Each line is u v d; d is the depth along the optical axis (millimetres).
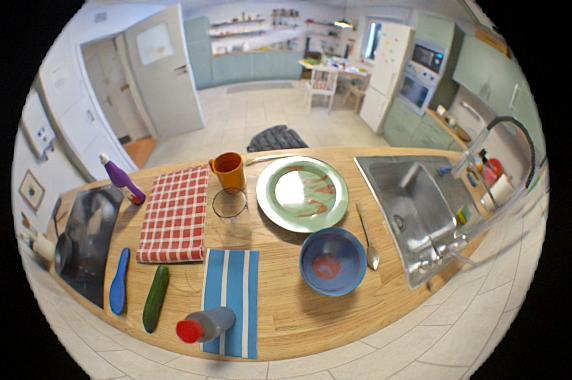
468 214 360
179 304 259
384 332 202
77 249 248
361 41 2456
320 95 3201
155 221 379
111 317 170
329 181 463
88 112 591
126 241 331
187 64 1431
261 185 439
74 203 369
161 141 2144
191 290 286
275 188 451
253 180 485
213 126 2320
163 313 236
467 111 885
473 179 493
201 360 174
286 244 368
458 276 227
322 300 286
